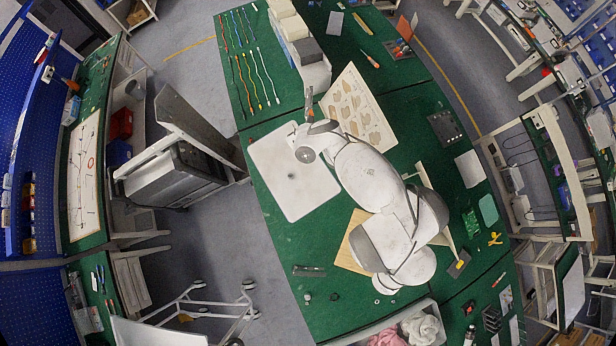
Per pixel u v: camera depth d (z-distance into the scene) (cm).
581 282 69.1
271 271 160.9
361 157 38.5
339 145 63.2
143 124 183.8
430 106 111.3
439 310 81.3
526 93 183.8
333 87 98.5
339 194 99.5
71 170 103.5
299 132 69.4
